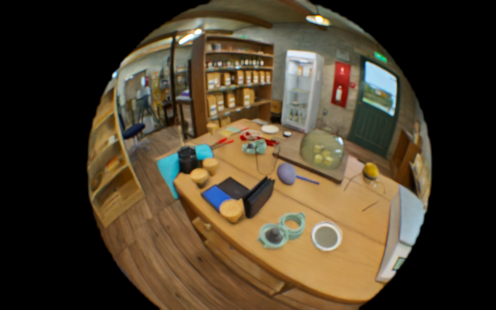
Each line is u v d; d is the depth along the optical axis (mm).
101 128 805
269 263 279
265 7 1307
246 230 347
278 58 2970
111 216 1006
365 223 345
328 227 350
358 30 1010
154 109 4512
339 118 2869
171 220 1302
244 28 2851
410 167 1221
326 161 538
